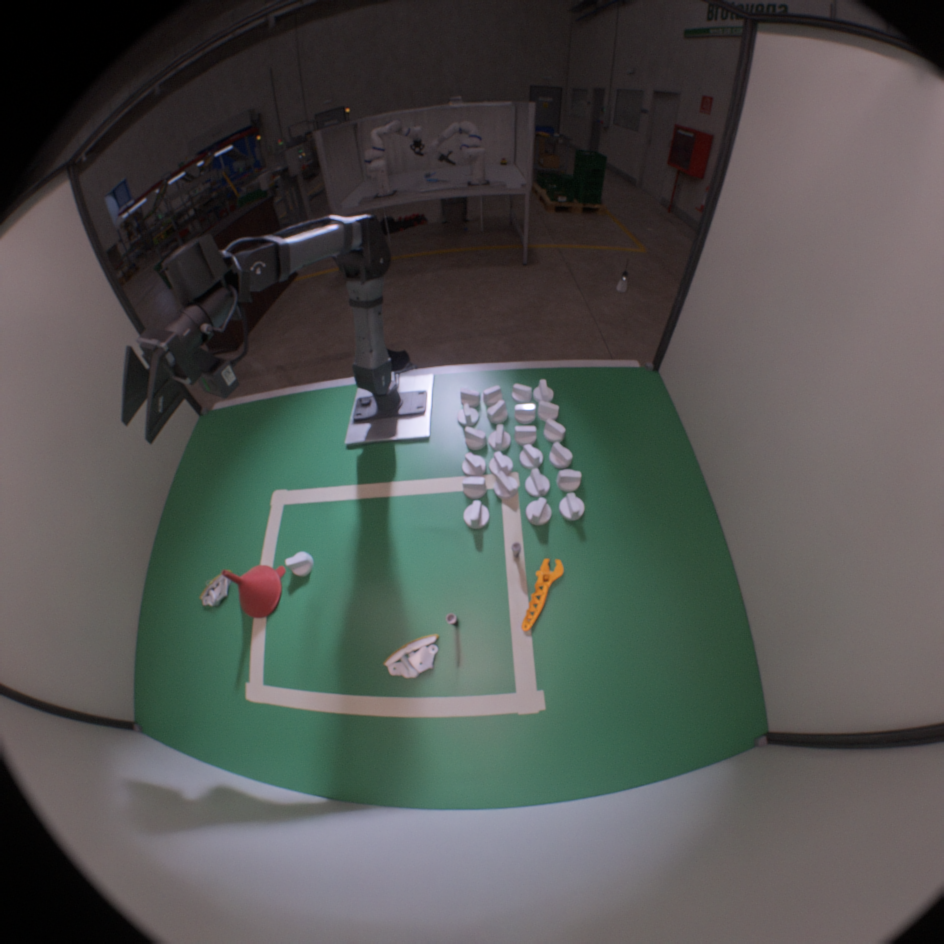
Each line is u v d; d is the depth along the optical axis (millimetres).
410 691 540
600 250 3226
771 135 309
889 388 280
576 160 3436
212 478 740
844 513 379
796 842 148
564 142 8149
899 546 278
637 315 2582
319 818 325
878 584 308
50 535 275
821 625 410
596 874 212
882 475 308
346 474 757
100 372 424
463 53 5196
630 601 634
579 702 541
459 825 370
